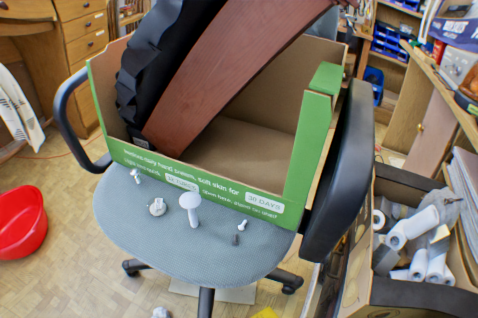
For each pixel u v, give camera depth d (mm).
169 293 789
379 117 1691
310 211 532
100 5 1039
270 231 446
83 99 1239
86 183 1130
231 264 402
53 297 667
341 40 1713
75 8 898
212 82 379
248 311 764
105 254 866
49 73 1127
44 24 833
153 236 421
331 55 488
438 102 671
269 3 270
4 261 734
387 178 500
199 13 303
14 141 1245
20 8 714
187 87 403
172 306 754
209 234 434
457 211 454
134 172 481
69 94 410
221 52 340
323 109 283
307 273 878
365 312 323
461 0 724
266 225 455
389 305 292
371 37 1141
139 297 760
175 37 329
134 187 501
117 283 785
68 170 1185
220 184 444
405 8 1102
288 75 559
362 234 459
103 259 848
